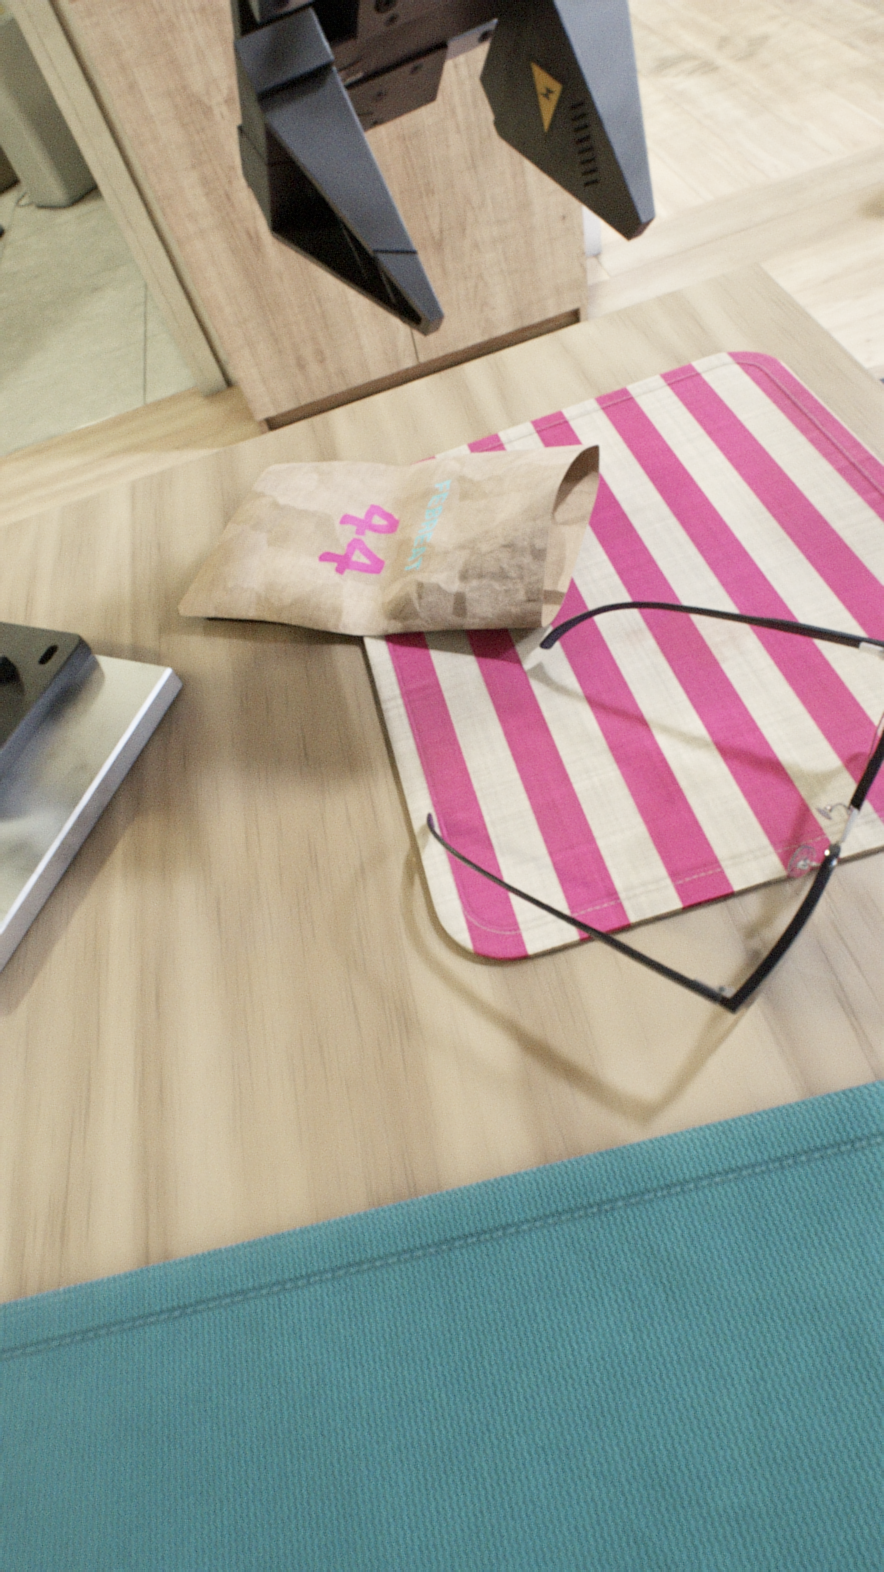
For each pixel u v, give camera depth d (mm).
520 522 364
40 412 2271
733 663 332
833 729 304
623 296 1868
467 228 1608
